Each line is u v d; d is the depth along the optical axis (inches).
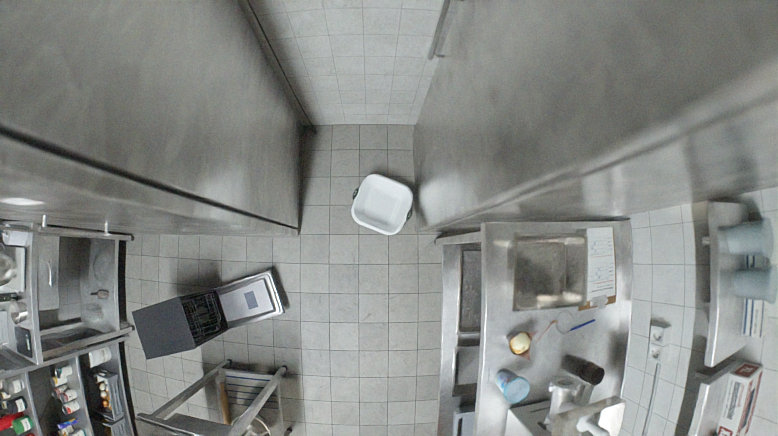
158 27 17.39
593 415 21.43
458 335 60.92
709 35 4.25
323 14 35.77
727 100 4.41
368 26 38.69
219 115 30.32
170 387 65.59
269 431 53.59
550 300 33.36
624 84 8.74
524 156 18.50
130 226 40.35
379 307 69.46
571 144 13.14
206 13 23.93
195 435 32.23
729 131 5.94
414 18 36.64
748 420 9.52
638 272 32.49
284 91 55.42
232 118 33.76
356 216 67.37
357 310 69.36
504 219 40.37
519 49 17.38
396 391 66.46
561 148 14.09
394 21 37.48
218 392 58.64
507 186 21.43
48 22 7.84
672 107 6.53
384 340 68.35
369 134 75.31
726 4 3.23
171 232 57.19
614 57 8.96
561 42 12.55
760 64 2.84
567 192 19.74
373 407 65.84
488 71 23.41
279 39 40.63
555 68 13.62
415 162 68.89
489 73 23.25
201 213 27.55
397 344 68.20
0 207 16.28
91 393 54.79
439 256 71.11
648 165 11.49
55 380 41.00
